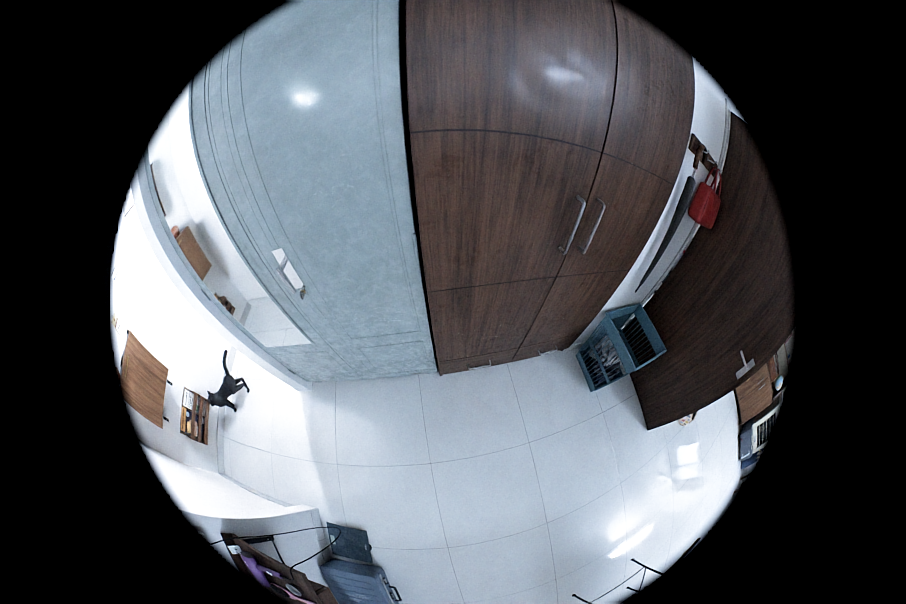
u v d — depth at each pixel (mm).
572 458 981
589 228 562
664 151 315
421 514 807
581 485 849
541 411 1202
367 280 617
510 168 401
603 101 249
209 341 1005
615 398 1194
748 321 268
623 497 698
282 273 472
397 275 625
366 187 402
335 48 136
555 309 907
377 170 378
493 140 347
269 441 946
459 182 416
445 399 1273
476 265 621
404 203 453
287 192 349
